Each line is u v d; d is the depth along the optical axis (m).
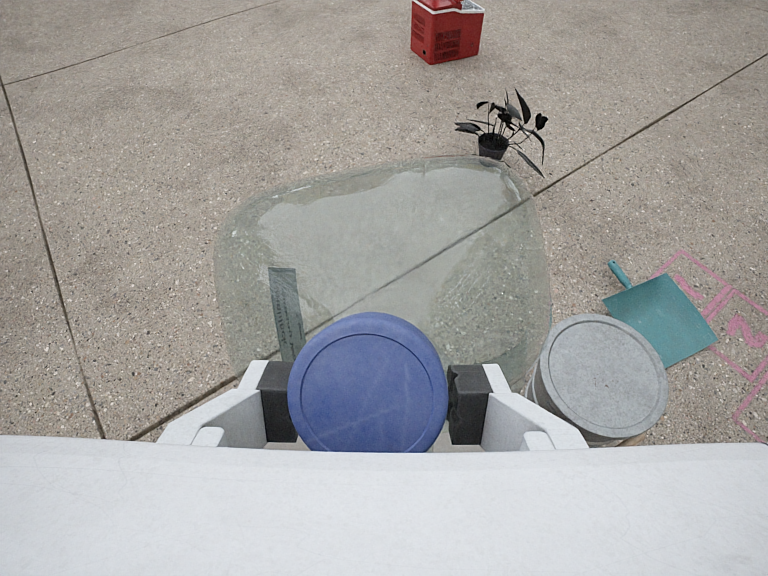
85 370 1.133
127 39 2.384
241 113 1.850
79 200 1.545
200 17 2.537
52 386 1.104
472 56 2.146
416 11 1.976
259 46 2.251
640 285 1.220
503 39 2.277
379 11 2.511
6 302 1.271
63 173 1.645
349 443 0.100
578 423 0.762
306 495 0.065
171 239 1.415
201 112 1.869
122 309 1.252
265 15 2.515
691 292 1.268
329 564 0.054
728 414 1.040
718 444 0.078
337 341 0.100
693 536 0.058
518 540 0.058
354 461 0.074
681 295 1.204
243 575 0.052
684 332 1.176
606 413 0.775
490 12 2.510
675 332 1.181
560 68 2.087
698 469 0.070
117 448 0.073
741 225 1.439
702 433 1.014
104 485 0.064
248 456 0.074
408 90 1.937
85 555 0.053
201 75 2.077
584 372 0.826
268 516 0.061
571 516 0.062
